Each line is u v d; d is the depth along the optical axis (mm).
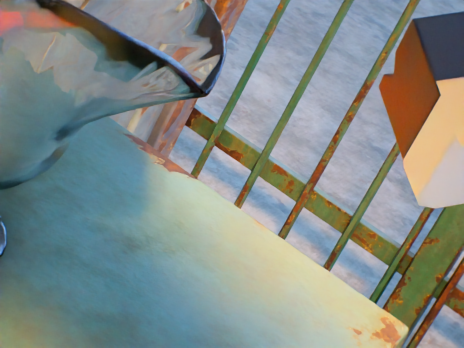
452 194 148
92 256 598
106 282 585
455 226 2600
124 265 605
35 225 598
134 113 1364
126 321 565
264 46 2707
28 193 620
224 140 2798
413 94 143
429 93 139
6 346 511
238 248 672
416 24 141
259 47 2707
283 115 2714
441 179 144
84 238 609
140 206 661
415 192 147
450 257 2617
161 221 658
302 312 645
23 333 523
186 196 695
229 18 1404
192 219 675
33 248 581
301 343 619
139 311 577
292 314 639
